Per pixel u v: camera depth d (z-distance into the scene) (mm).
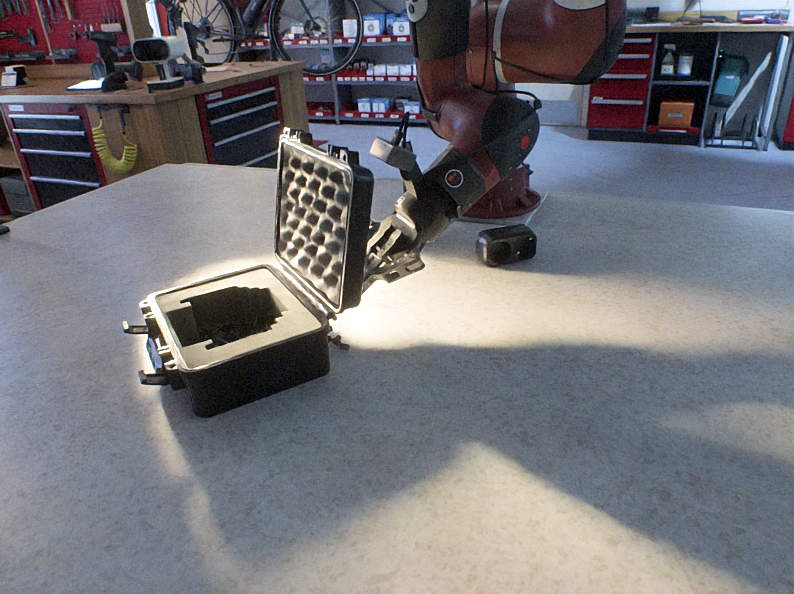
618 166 4232
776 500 497
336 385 687
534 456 564
